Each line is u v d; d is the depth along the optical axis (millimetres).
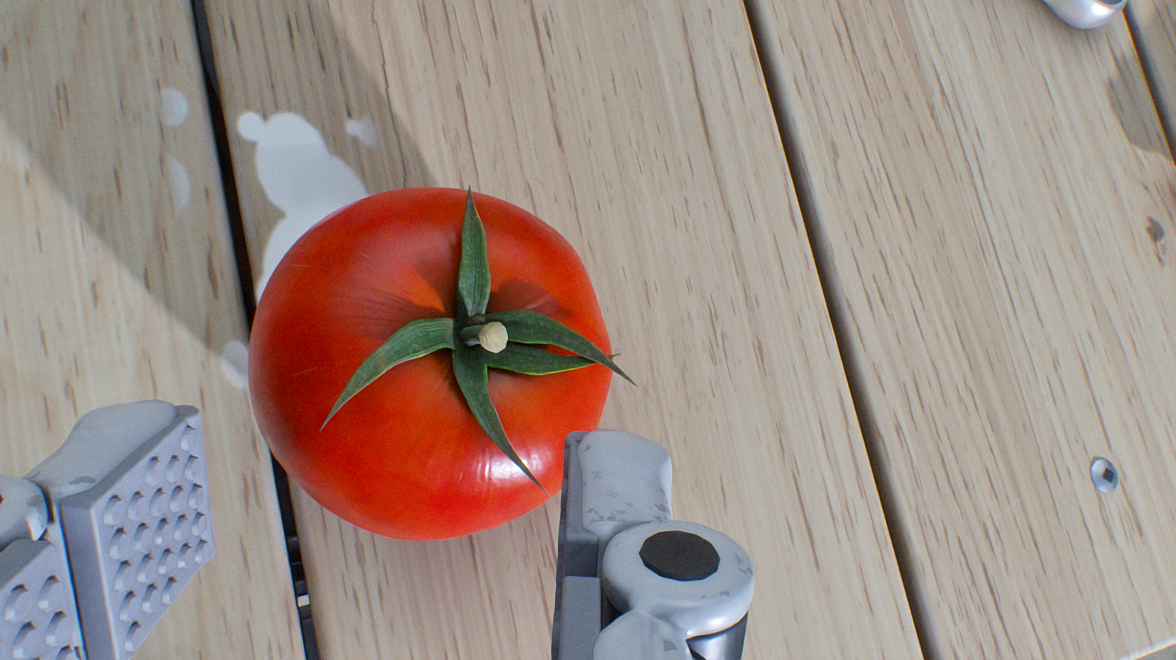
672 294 215
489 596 187
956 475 229
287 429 141
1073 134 268
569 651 74
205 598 170
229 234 187
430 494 142
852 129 242
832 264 231
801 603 208
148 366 176
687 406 210
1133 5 289
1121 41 283
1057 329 250
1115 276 261
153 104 187
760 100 235
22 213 175
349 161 197
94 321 175
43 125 179
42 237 175
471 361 145
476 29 214
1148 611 238
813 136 238
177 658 167
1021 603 227
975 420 234
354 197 196
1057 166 263
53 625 85
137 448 102
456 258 145
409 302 140
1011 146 259
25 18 183
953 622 219
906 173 245
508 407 144
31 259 174
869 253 235
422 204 150
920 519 223
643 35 228
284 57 198
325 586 177
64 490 92
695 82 230
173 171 185
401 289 140
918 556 220
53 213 177
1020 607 226
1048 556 232
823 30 247
